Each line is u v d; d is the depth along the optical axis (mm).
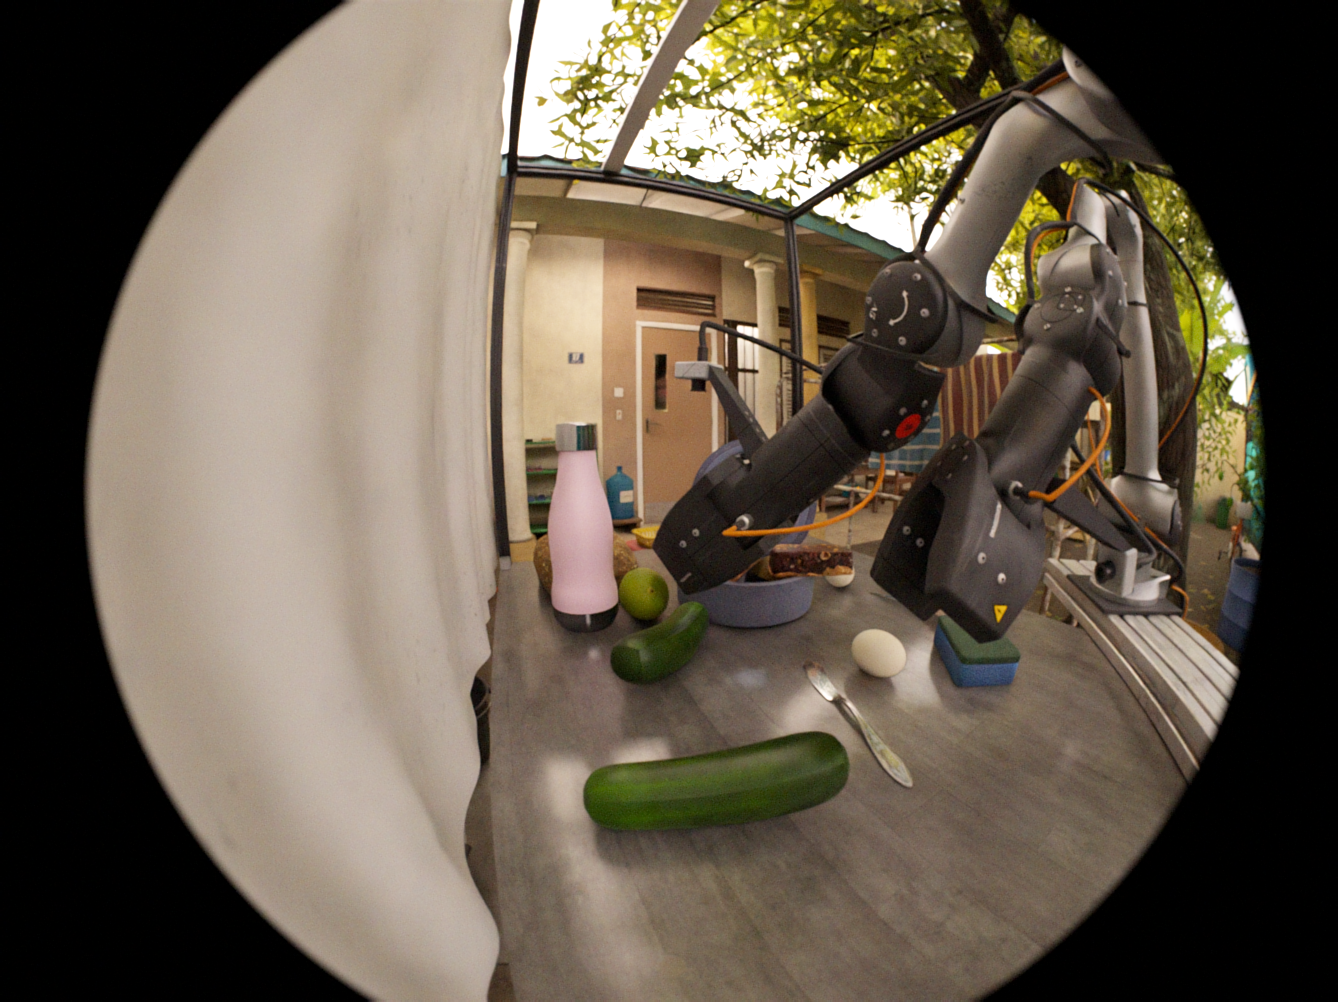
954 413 1045
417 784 108
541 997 74
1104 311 170
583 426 410
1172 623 204
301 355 64
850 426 298
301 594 64
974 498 192
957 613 189
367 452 136
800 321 809
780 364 4540
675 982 88
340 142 55
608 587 437
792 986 81
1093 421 4433
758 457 327
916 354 219
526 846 162
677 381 4136
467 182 279
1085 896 61
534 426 3672
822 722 274
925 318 203
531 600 519
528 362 3565
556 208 2150
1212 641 498
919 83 813
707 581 355
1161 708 139
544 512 3811
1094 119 77
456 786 177
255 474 52
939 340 210
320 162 51
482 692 1054
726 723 283
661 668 314
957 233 180
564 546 413
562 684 333
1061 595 401
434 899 75
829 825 176
